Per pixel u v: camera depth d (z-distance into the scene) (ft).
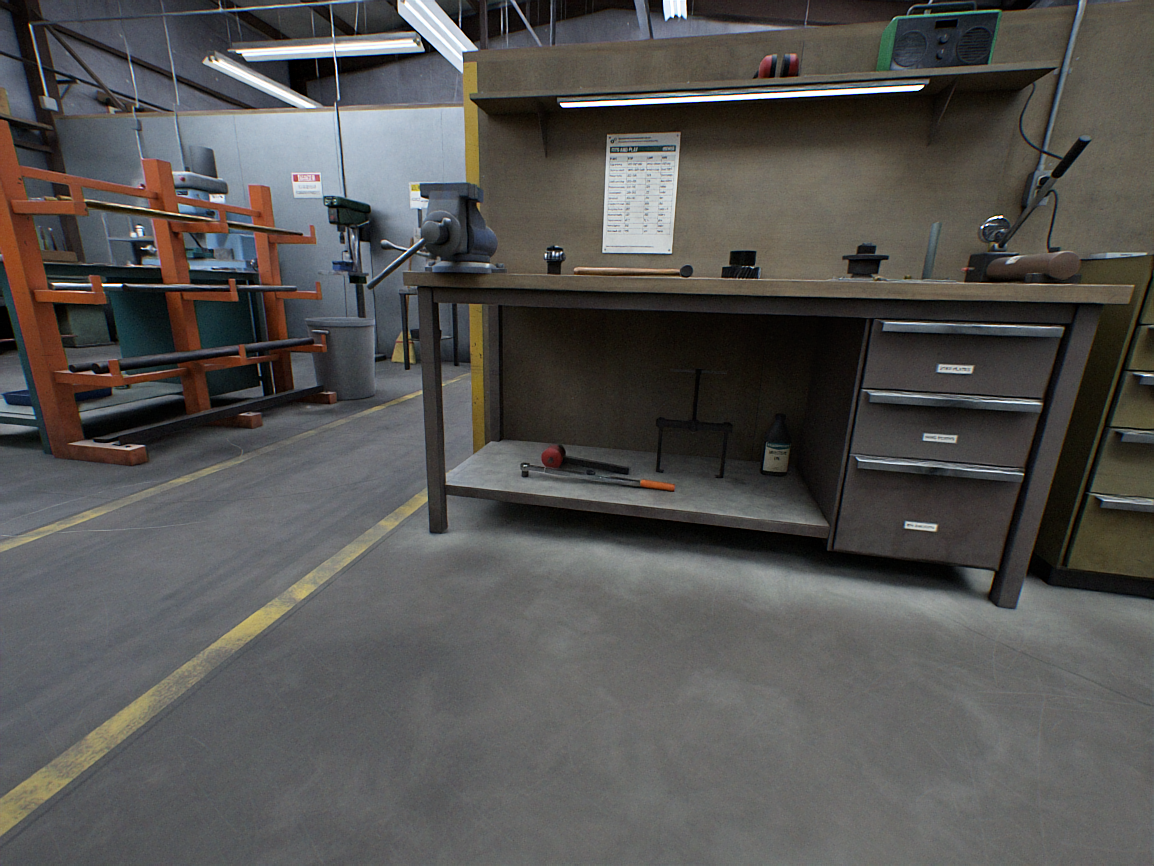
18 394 9.521
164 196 9.566
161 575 5.286
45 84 20.673
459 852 2.797
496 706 3.751
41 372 8.127
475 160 7.314
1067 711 3.884
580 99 6.277
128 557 5.607
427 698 3.808
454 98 29.060
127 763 3.268
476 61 6.995
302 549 5.850
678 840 2.886
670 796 3.130
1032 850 2.911
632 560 5.798
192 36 27.009
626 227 7.034
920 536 5.152
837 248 6.586
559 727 3.588
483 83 7.044
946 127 6.058
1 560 5.503
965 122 6.012
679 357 7.400
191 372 10.391
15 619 4.585
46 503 6.860
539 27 30.058
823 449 5.896
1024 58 5.830
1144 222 5.970
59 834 2.861
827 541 5.449
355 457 8.922
